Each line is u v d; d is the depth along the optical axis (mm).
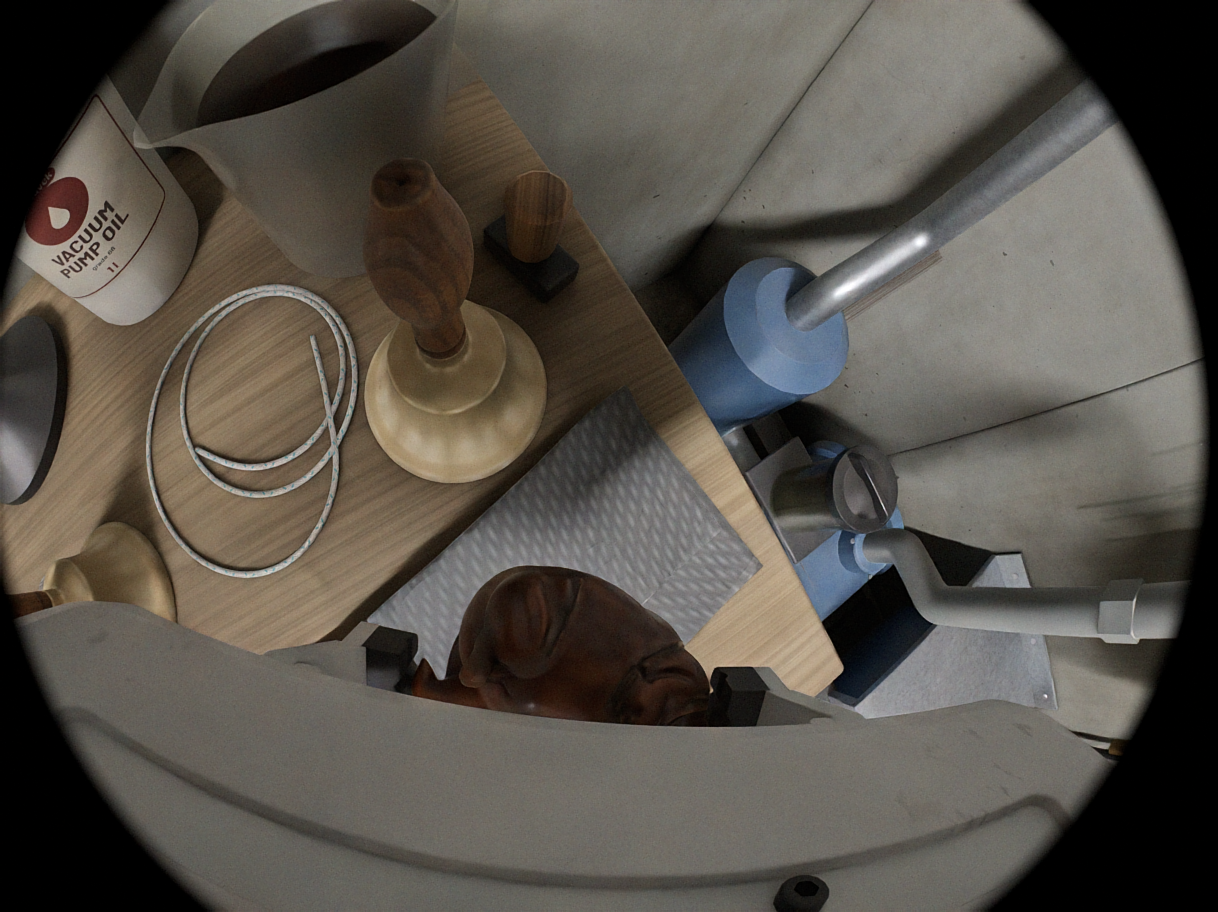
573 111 480
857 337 849
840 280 572
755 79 563
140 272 188
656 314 1234
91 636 57
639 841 51
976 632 700
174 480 212
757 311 645
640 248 980
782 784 64
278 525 221
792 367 648
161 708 51
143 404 214
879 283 570
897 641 881
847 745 74
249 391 228
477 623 120
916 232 537
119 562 180
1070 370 483
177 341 223
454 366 185
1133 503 435
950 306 635
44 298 204
